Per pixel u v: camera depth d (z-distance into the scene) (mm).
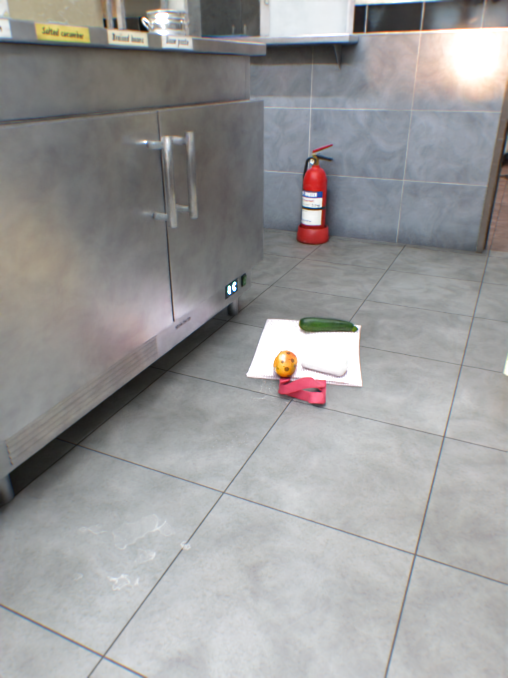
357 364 1645
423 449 1287
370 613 898
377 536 1046
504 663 820
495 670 811
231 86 1603
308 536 1047
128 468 1231
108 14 1771
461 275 2384
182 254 1432
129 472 1219
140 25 2941
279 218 3055
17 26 850
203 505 1124
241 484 1181
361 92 2610
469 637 858
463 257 2614
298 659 828
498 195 3916
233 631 870
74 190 1034
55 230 1009
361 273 2415
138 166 1197
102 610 906
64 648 846
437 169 2606
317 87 2686
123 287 1227
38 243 977
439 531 1057
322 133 2766
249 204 1749
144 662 825
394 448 1291
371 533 1053
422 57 2445
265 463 1244
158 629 874
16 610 907
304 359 1583
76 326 1109
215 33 5510
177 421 1396
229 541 1037
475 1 2281
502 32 2285
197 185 1437
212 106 1433
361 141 2701
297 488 1169
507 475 1202
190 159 1281
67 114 1048
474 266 2493
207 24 5507
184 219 1409
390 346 1771
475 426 1369
